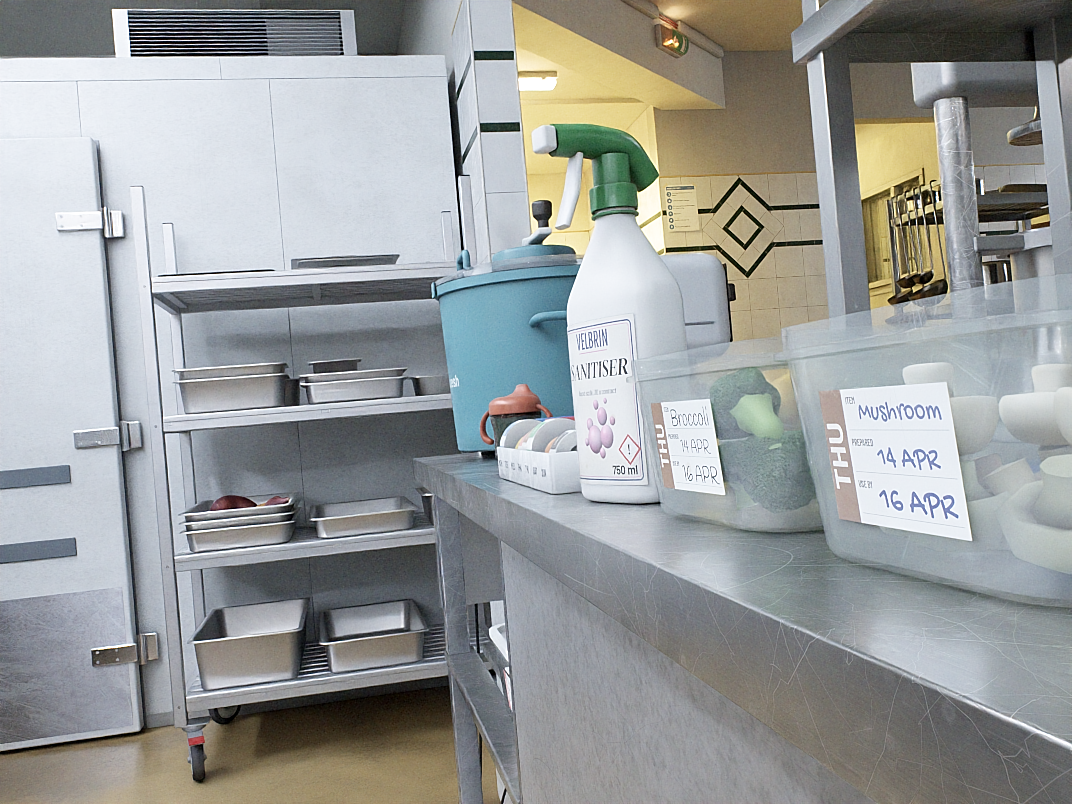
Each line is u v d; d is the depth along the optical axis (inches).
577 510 25.56
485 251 124.64
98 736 123.18
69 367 123.55
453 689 66.37
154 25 141.14
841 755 10.45
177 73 130.26
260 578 130.83
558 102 232.84
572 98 233.05
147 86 129.43
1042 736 7.34
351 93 134.98
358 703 130.51
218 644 107.85
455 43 135.13
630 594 17.84
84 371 123.91
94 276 124.44
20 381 122.32
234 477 130.46
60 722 122.24
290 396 123.19
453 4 135.89
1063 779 7.15
